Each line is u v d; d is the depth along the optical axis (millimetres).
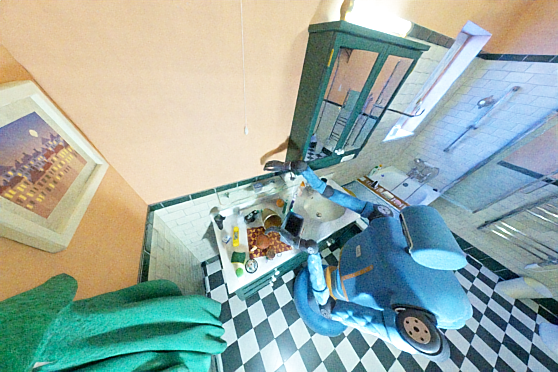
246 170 924
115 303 257
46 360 142
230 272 829
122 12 358
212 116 616
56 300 148
